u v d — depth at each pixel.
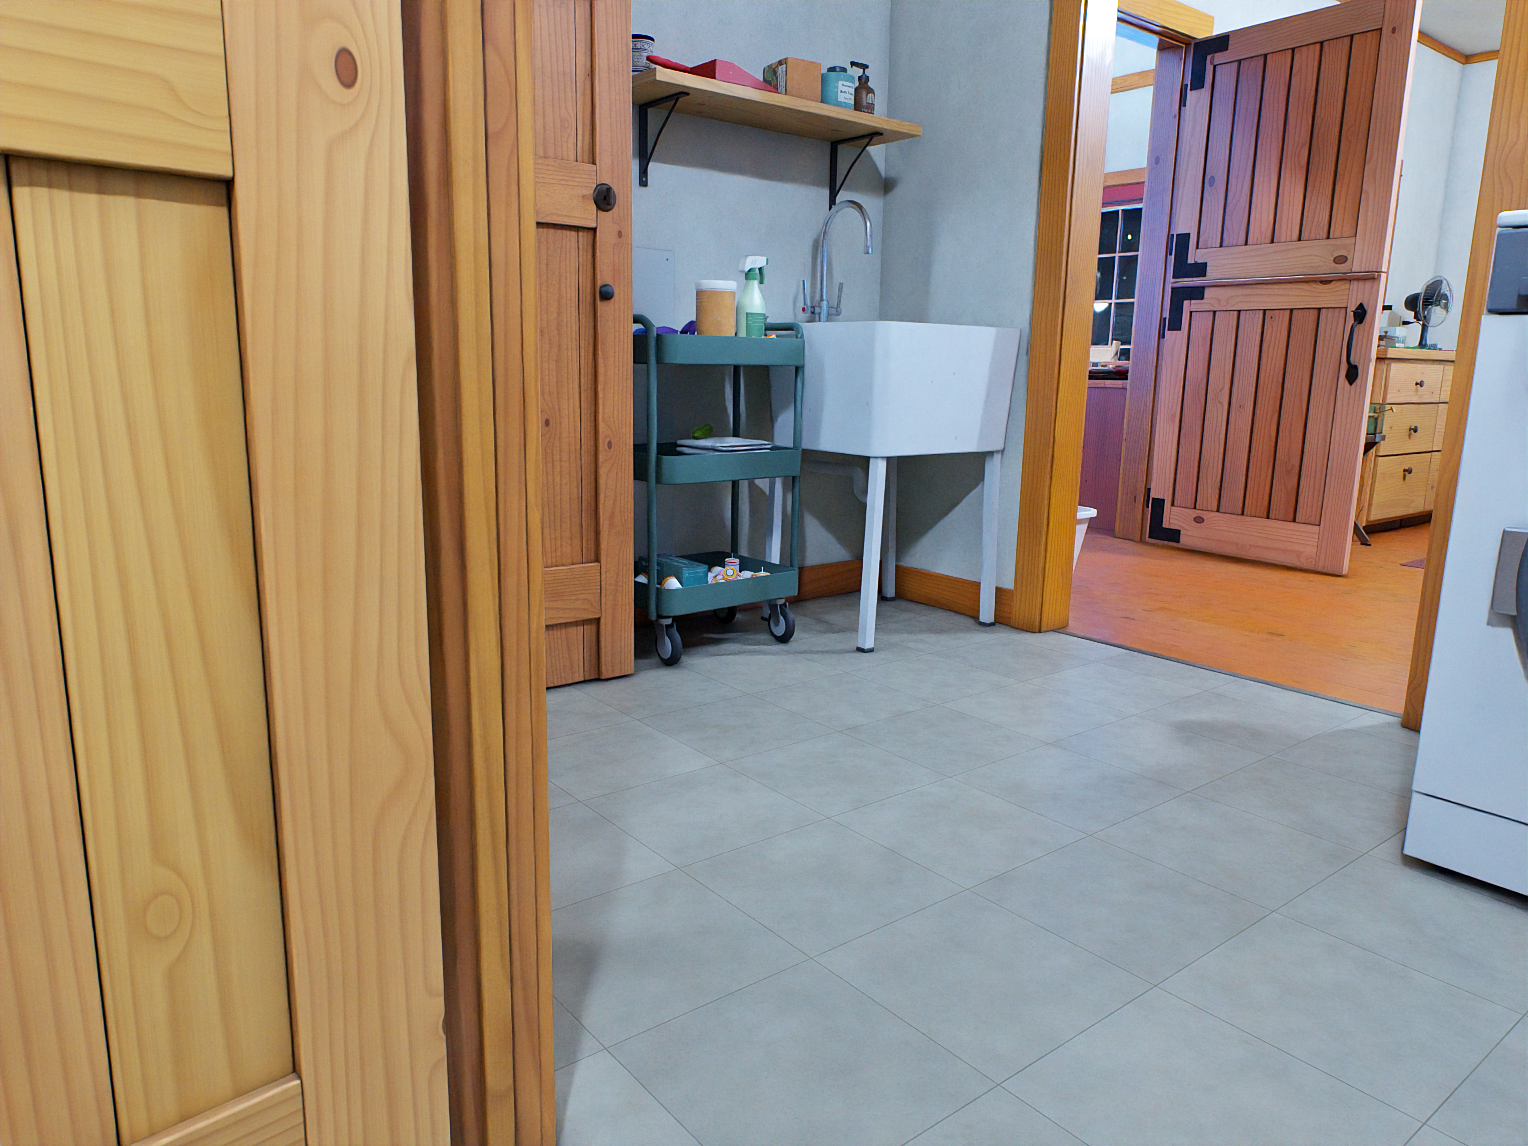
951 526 3.276
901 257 3.319
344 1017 0.790
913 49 3.191
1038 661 2.756
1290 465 4.086
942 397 2.792
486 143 0.804
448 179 0.788
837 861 1.629
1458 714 1.559
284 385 0.690
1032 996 1.289
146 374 0.643
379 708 0.772
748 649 2.816
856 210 3.008
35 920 0.646
